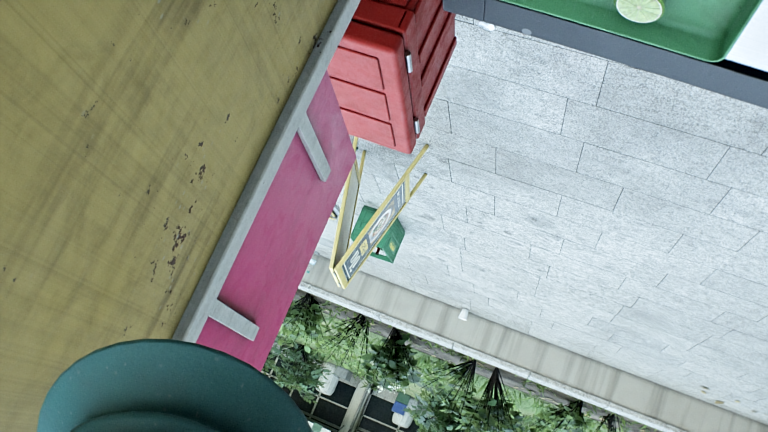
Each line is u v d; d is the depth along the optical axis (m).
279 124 0.752
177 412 0.069
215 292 0.717
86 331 0.536
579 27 0.710
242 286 0.823
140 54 0.485
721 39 0.620
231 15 0.585
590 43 0.728
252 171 0.736
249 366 0.071
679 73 0.712
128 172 0.520
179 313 0.682
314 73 0.772
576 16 0.650
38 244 0.449
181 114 0.564
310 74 0.769
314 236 1.026
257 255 0.836
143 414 0.065
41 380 0.500
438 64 2.156
